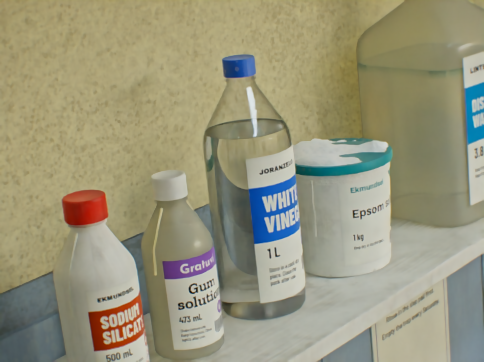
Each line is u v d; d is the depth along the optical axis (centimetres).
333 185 117.0
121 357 95.9
